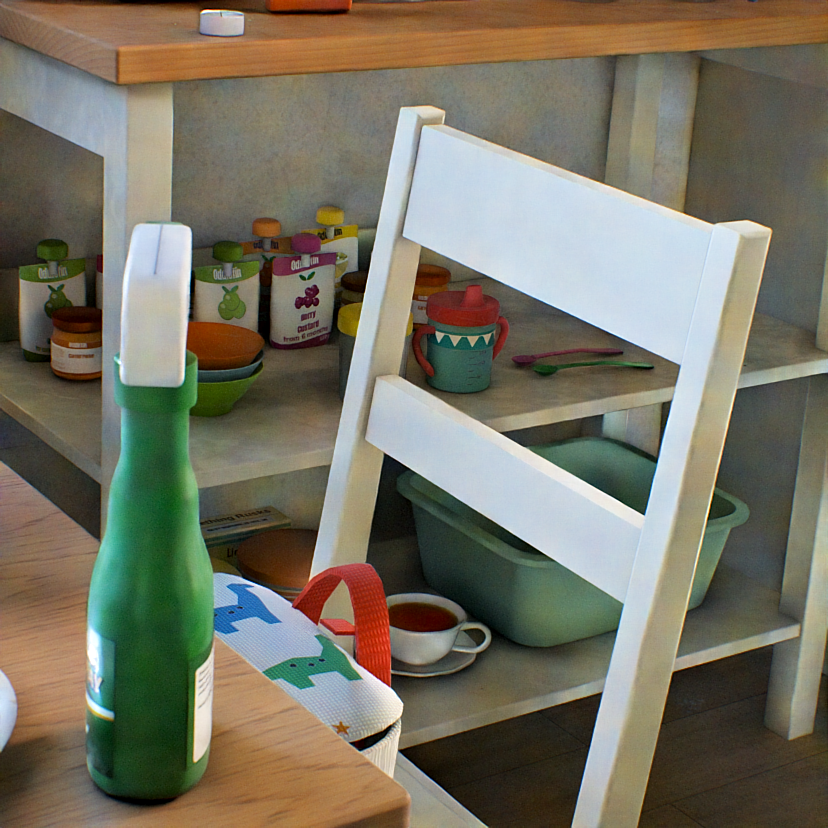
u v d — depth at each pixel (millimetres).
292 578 2047
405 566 2505
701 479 1221
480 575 2331
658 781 2358
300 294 2190
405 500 2629
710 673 2632
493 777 2343
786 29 2060
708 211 2707
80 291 2125
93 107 1746
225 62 1699
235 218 2344
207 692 826
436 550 2402
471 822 1432
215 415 1989
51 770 843
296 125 2352
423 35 1806
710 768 2395
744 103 2620
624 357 2251
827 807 2325
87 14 1787
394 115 2427
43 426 1938
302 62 1742
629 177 2567
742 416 2710
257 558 2085
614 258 1276
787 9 2098
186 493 806
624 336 1268
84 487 2342
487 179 1389
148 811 817
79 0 1861
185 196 2297
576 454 2592
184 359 767
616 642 1262
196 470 1849
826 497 2364
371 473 1534
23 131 2157
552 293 1329
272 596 1392
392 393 1486
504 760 2382
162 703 805
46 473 2307
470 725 2152
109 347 1777
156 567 796
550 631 2297
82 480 2337
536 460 1357
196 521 814
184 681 807
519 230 1359
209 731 840
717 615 2425
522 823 2251
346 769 859
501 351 2244
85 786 833
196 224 2317
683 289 1222
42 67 1821
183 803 825
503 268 1374
